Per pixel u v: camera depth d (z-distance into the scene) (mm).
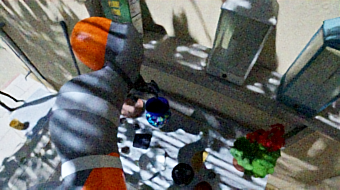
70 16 713
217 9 417
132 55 306
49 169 1657
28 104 2099
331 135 378
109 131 263
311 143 647
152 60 506
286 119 584
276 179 1108
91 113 241
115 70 278
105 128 256
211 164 807
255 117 713
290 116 411
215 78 459
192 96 820
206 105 825
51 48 1110
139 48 327
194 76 478
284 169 942
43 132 1879
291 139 637
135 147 851
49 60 1331
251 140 568
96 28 288
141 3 506
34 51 1324
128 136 885
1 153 1742
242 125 810
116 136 289
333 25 261
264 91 437
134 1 425
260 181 761
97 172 211
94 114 244
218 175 781
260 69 481
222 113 813
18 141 1823
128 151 831
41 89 2233
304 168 822
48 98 2141
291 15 334
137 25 496
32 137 1841
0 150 1761
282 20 354
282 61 444
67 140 217
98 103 253
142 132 895
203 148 848
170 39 554
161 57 504
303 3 302
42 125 1922
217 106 788
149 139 872
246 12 280
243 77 415
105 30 293
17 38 1260
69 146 215
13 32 1190
